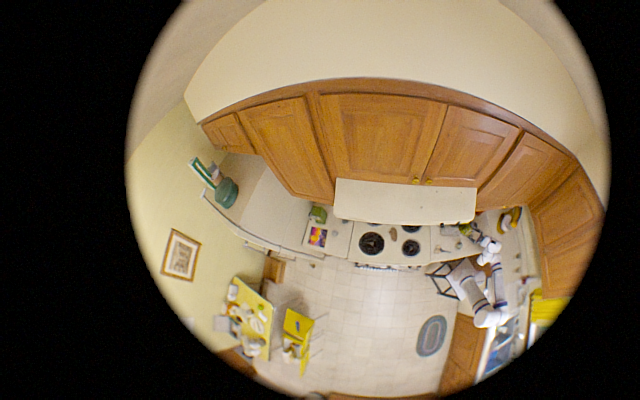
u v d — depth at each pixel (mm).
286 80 293
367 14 167
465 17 118
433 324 816
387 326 920
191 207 439
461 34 154
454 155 432
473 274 707
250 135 487
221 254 666
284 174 691
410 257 999
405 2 133
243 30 141
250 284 857
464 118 320
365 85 292
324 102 355
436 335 640
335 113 379
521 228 807
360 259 1013
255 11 109
